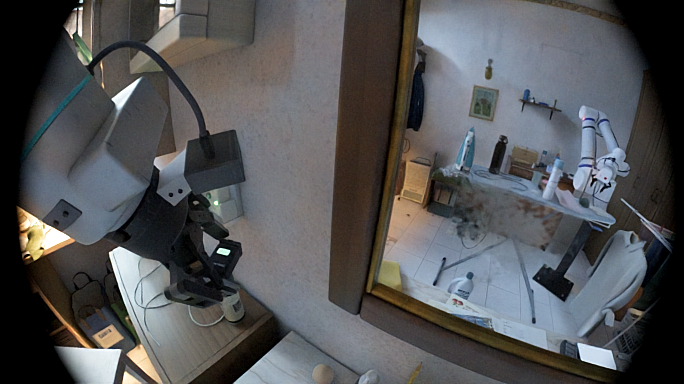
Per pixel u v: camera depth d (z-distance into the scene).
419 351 0.279
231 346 0.393
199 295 0.171
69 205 0.076
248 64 0.276
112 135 0.080
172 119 0.505
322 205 0.284
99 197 0.086
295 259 0.361
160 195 0.146
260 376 0.363
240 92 0.304
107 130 0.080
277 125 0.282
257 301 0.543
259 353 0.475
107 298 0.818
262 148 0.314
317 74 0.224
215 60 0.317
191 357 0.348
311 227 0.310
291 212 0.323
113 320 0.763
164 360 0.322
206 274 0.203
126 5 0.291
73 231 0.086
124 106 0.094
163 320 0.404
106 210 0.097
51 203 0.067
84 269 0.804
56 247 0.489
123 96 0.106
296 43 0.224
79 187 0.075
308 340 0.460
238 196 0.386
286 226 0.342
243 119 0.319
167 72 0.102
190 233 0.191
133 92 0.106
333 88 0.220
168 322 0.403
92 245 0.842
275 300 0.471
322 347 0.436
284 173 0.304
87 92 0.077
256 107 0.294
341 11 0.184
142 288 0.465
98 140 0.078
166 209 0.151
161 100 0.141
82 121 0.075
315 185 0.279
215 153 0.151
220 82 0.326
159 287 0.484
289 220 0.333
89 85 0.079
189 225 0.206
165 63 0.100
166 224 0.151
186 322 0.417
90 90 0.080
